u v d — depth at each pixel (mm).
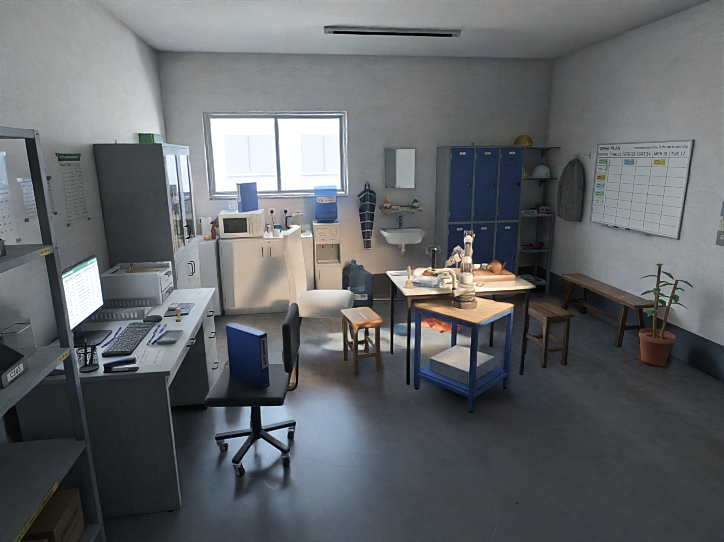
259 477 2522
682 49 3739
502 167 5258
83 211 2968
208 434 2922
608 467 2569
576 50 5085
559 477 2494
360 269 5250
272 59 5068
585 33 4376
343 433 2915
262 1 3376
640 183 4235
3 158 2159
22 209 2294
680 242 3844
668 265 3977
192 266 3830
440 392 3407
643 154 4183
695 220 3692
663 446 2747
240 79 5066
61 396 2068
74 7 2976
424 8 3580
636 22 4031
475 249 5436
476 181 5250
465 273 3220
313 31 4193
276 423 2815
